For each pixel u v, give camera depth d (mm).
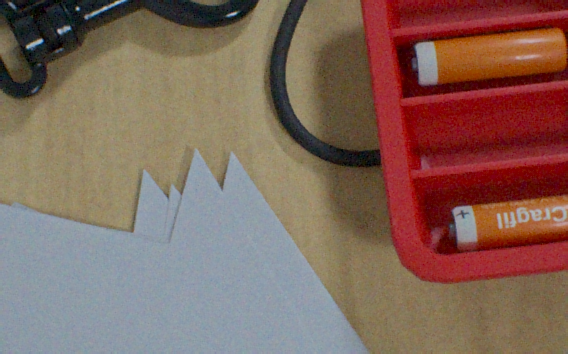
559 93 400
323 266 405
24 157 420
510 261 375
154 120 422
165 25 433
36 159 419
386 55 397
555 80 413
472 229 383
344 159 410
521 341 396
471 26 404
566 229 384
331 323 395
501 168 389
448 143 407
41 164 419
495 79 414
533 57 401
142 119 423
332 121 420
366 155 410
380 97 393
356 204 411
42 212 414
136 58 429
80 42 419
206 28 425
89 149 420
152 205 410
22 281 402
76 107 425
